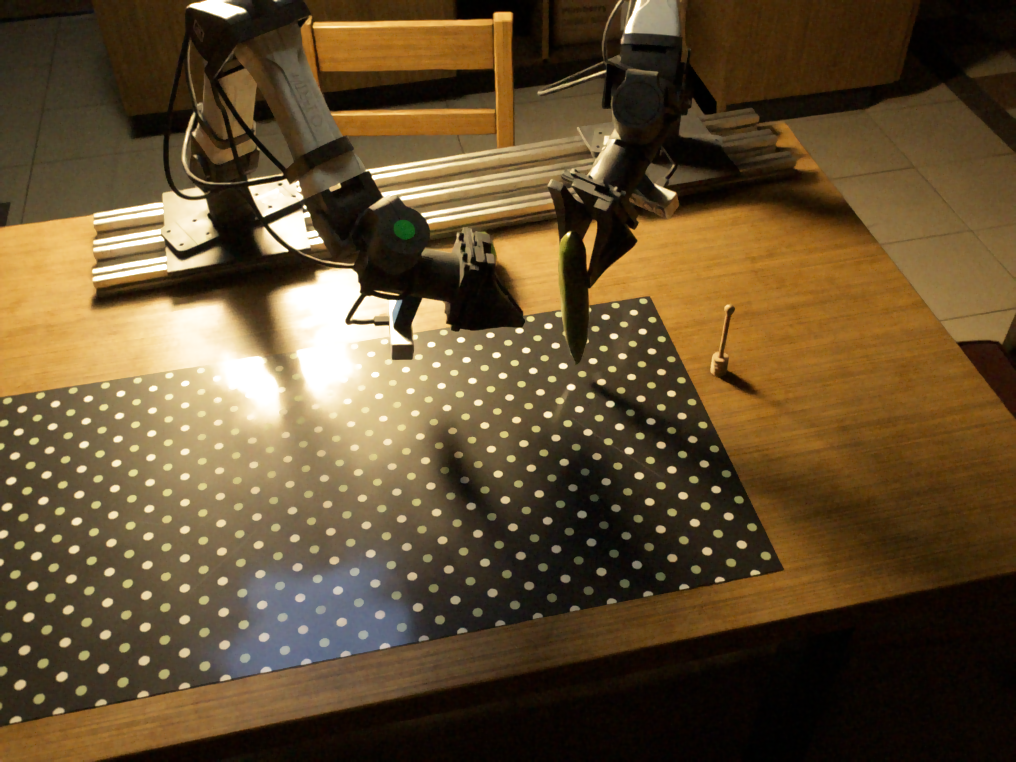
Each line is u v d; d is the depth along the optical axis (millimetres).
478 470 1219
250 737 1002
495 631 1067
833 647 1309
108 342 1387
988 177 2958
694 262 1489
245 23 1107
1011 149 3058
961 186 2929
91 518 1177
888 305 1417
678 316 1407
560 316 1409
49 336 1397
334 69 1962
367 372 1338
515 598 1093
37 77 3450
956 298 2589
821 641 1291
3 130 3216
